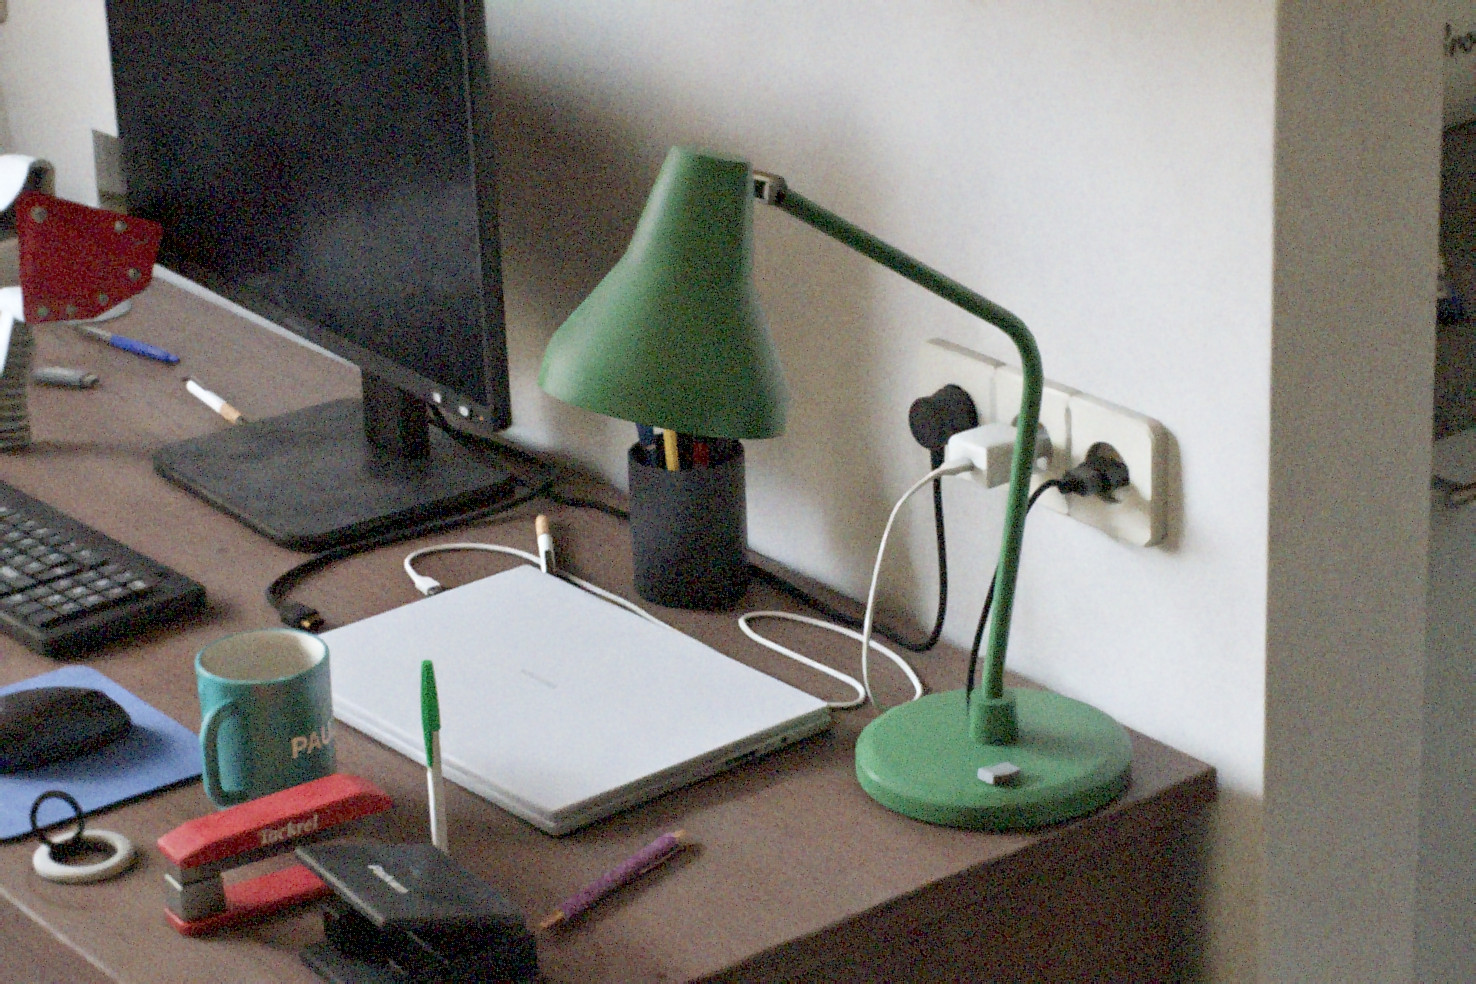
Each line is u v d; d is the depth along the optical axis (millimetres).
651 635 2513
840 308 2567
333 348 2753
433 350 2632
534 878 2239
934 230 2465
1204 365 2290
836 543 2641
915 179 2467
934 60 2420
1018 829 2274
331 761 2330
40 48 3431
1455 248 2718
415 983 2070
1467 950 2720
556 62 2766
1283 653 2318
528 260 2865
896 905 2201
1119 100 2289
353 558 2704
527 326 2890
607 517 2758
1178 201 2271
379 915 2049
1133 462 2345
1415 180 2274
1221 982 2427
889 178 2488
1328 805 2387
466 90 2503
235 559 2711
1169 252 2289
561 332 2087
